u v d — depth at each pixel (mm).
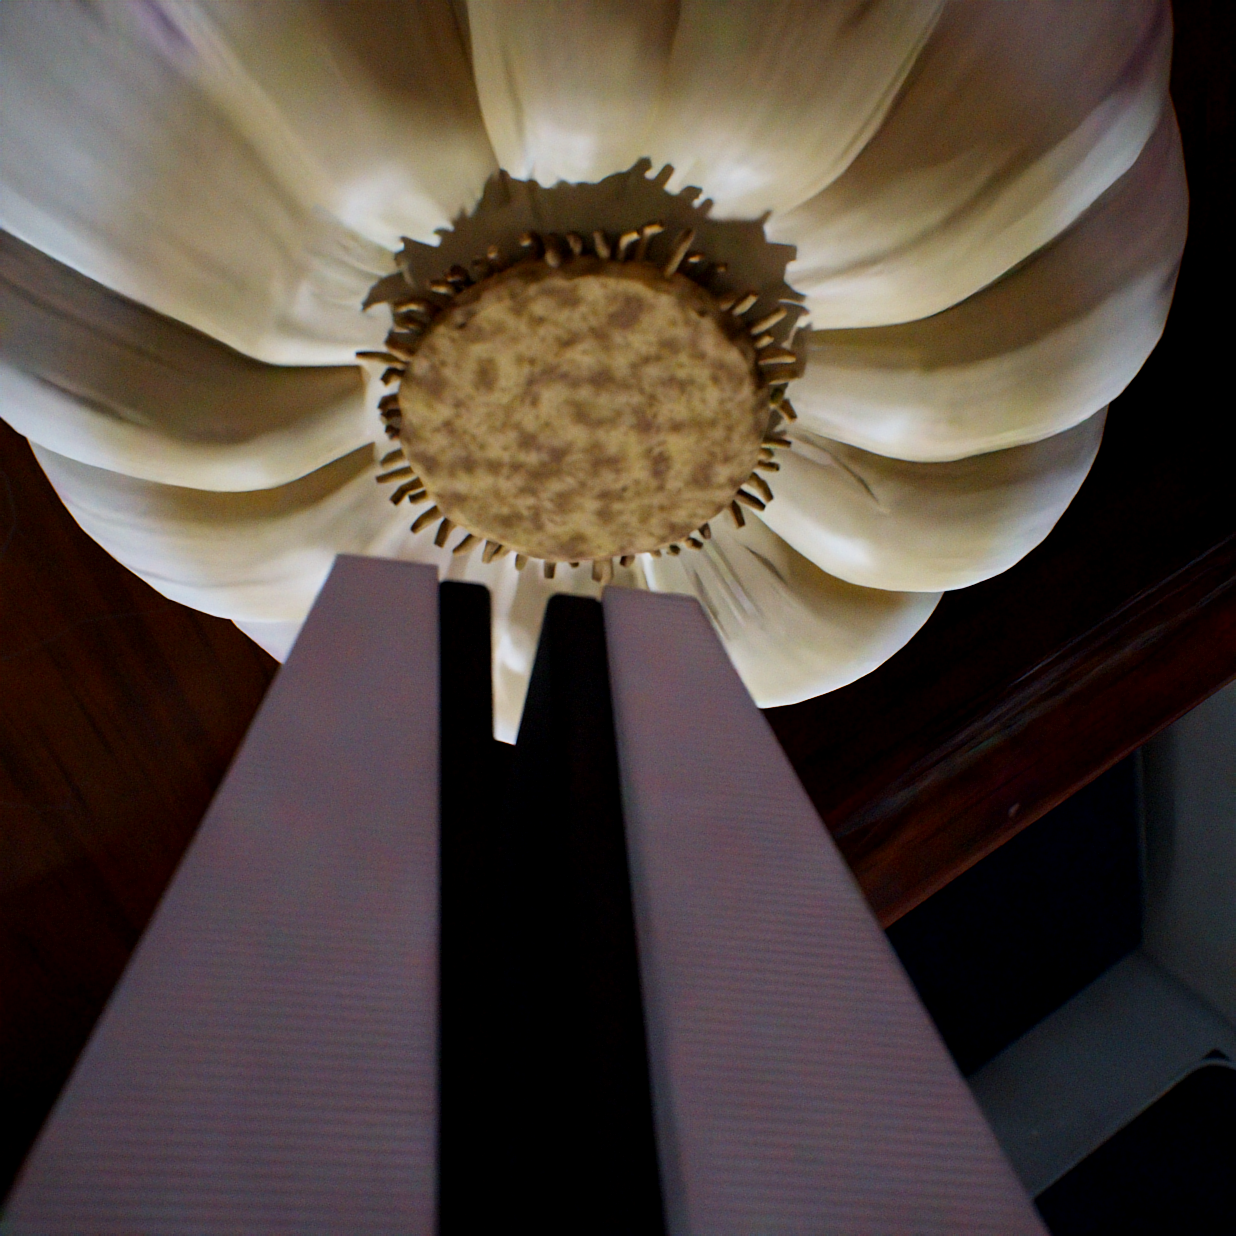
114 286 78
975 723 154
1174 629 161
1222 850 911
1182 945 1001
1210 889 942
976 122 73
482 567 86
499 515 81
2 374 82
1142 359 86
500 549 83
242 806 50
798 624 88
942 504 84
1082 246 80
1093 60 74
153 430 79
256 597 87
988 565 91
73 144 75
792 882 53
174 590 91
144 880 141
